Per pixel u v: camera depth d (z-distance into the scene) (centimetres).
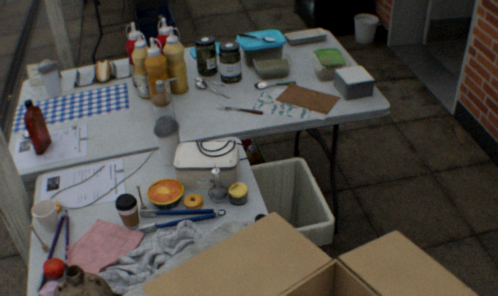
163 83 191.5
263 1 457.8
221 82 210.9
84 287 117.8
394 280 78.9
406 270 81.1
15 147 183.4
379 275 79.3
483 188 272.1
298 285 78.4
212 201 160.3
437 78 354.9
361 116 196.1
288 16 431.7
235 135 186.8
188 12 443.9
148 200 161.1
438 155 292.6
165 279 79.1
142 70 194.0
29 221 166.7
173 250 143.4
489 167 284.9
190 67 220.9
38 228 153.1
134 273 135.5
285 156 292.8
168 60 194.0
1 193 155.2
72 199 162.0
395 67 366.2
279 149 297.4
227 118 192.0
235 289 77.8
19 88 360.3
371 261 81.7
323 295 86.2
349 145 299.4
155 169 171.8
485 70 275.6
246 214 156.0
